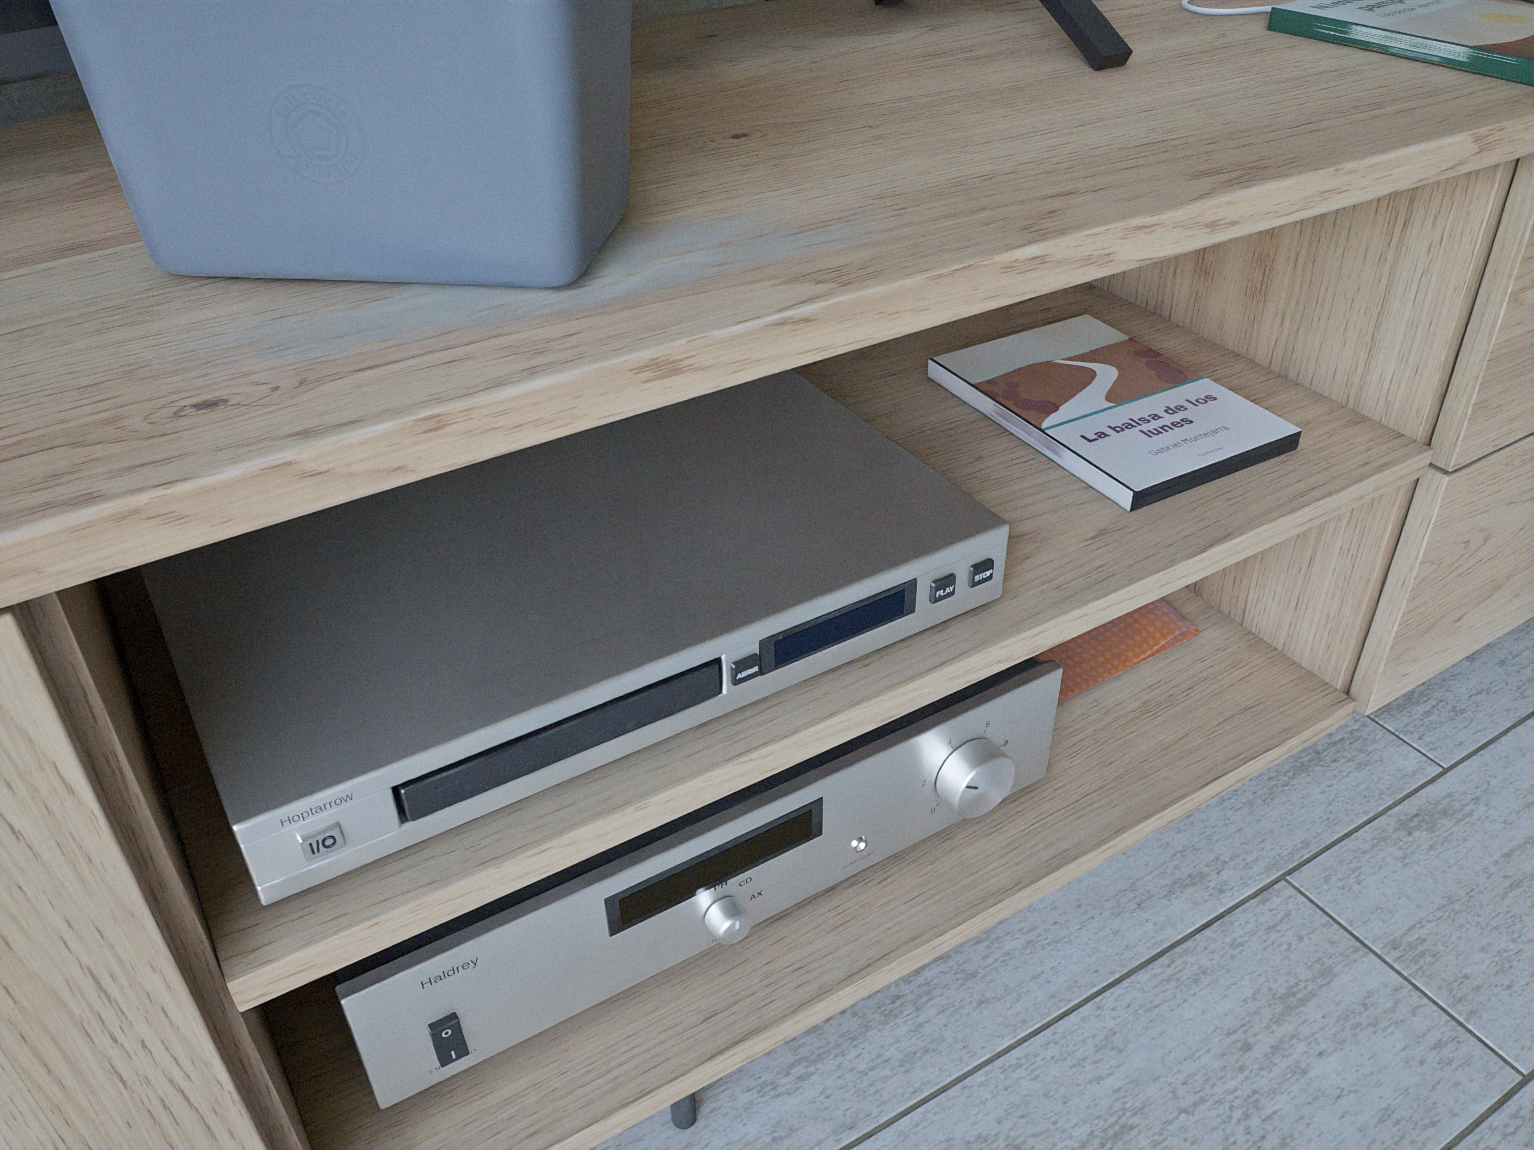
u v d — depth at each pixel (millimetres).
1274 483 711
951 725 703
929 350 855
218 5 387
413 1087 612
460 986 593
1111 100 629
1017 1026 832
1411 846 951
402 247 432
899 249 468
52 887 380
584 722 506
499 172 409
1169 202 506
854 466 636
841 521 596
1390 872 931
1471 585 853
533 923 598
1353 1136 761
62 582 335
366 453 365
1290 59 696
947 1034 828
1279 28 749
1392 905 906
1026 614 616
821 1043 825
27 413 376
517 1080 633
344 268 440
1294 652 889
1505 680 1104
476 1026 614
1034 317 896
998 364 807
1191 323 874
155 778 498
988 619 613
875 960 689
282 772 465
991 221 490
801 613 545
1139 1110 780
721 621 535
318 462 359
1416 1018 828
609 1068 638
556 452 653
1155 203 505
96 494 336
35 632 358
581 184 419
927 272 450
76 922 391
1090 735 832
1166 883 928
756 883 679
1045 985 858
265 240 438
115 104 413
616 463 643
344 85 398
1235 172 536
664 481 627
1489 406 734
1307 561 852
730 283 444
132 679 600
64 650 366
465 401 376
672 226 491
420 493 622
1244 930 891
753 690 553
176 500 341
